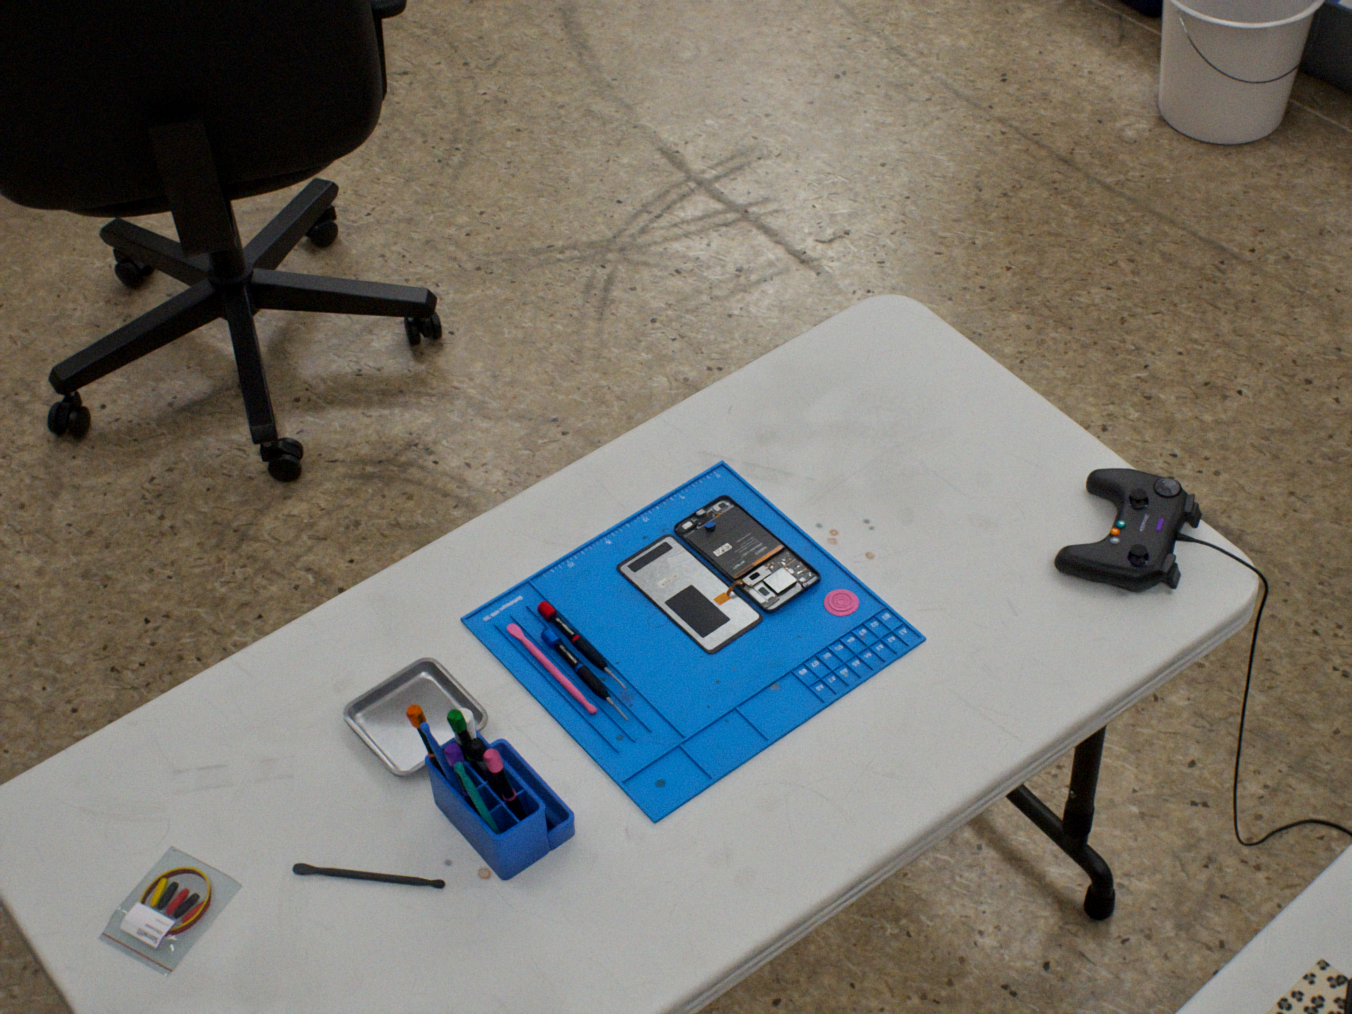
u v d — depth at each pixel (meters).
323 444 3.339
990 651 2.217
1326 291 3.480
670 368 3.421
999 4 4.049
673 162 3.771
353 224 3.693
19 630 3.110
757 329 3.474
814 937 2.714
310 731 2.184
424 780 2.137
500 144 3.826
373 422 3.367
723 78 3.930
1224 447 3.256
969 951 2.692
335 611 2.290
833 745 2.145
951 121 3.817
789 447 2.425
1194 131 3.742
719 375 3.406
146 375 3.460
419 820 2.105
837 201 3.682
